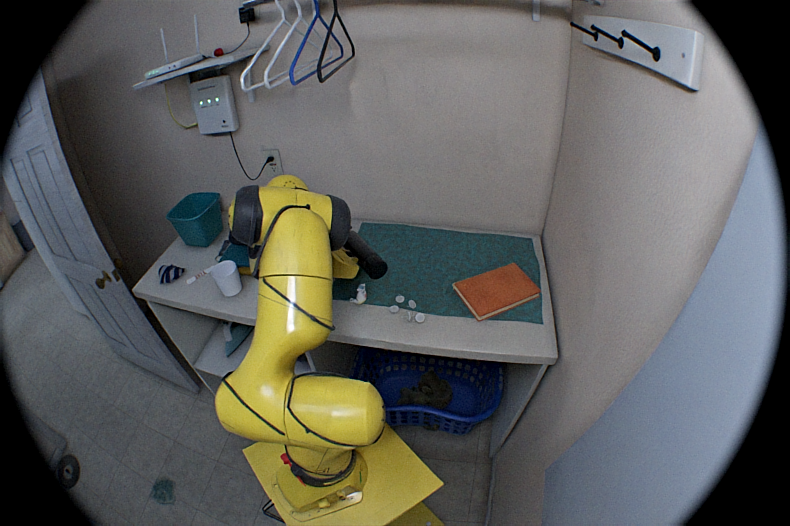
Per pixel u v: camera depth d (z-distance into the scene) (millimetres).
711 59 220
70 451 1264
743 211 127
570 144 878
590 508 251
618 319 525
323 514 598
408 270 1109
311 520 592
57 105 1189
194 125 1214
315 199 592
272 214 535
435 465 1425
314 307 469
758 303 109
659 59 324
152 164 1385
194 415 1622
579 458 326
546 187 1106
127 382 1747
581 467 311
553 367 876
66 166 836
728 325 136
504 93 941
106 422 1494
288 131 1172
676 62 283
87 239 1029
